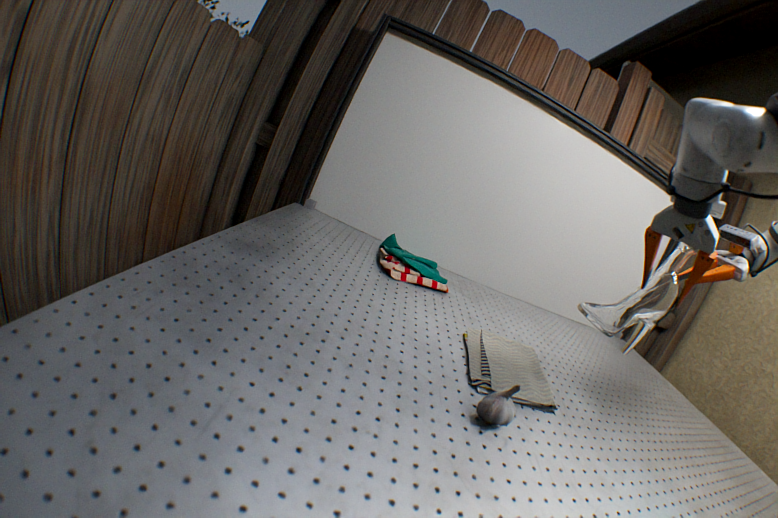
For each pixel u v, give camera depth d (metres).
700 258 0.321
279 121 1.025
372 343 0.430
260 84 0.917
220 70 0.735
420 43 0.867
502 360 0.505
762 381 0.632
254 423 0.211
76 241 0.423
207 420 0.185
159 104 0.567
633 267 0.996
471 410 0.366
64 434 0.087
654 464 0.322
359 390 0.323
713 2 1.009
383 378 0.368
